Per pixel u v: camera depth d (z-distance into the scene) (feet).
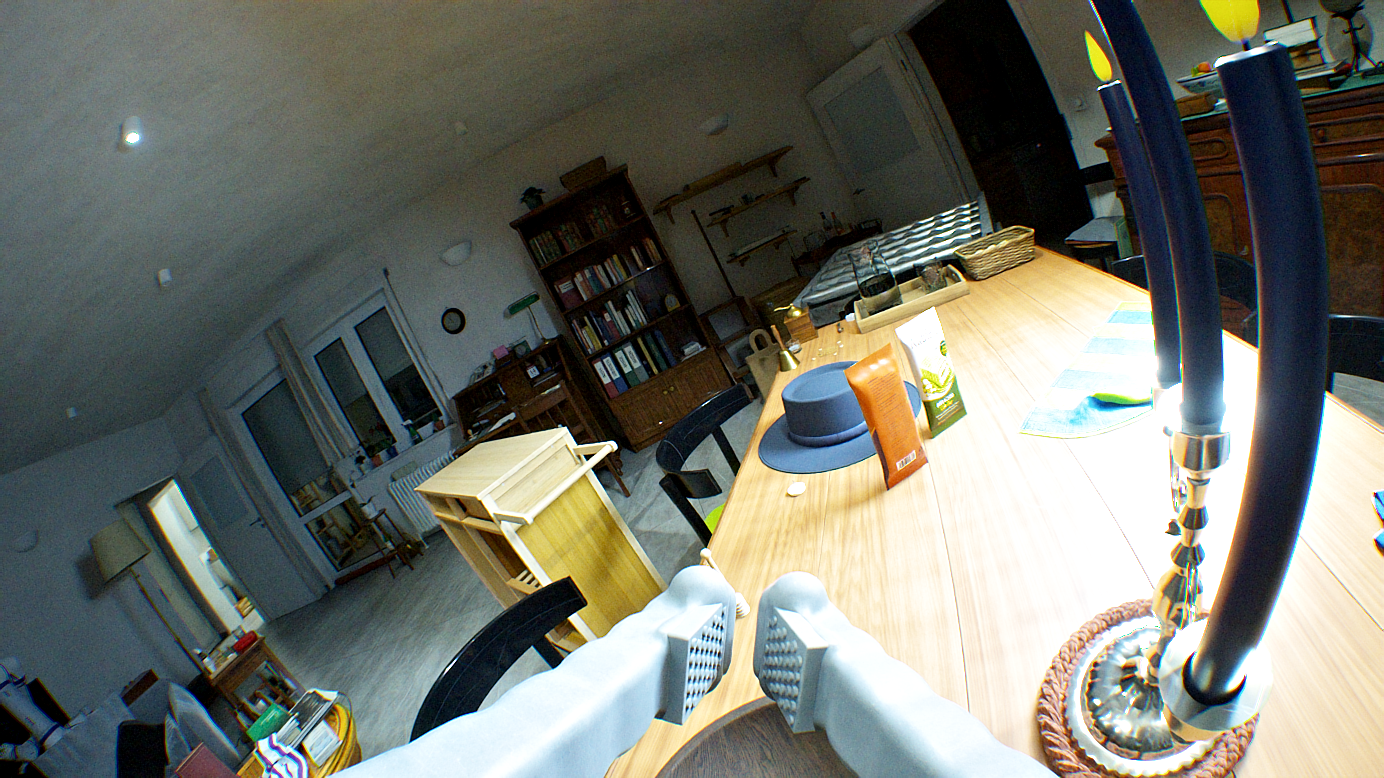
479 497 3.689
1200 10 2.507
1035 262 3.435
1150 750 0.422
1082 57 4.805
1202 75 2.622
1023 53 12.820
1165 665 0.262
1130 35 0.279
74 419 4.973
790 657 0.314
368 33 4.354
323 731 2.577
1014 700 0.809
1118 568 0.927
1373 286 1.251
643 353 12.196
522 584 4.615
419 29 4.935
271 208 6.395
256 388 10.883
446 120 7.892
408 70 5.682
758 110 11.812
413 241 10.903
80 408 4.998
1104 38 4.222
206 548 13.562
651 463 10.450
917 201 10.544
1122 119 0.508
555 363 11.699
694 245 12.116
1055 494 1.343
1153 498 1.022
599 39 7.937
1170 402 0.442
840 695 0.254
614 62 9.260
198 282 6.294
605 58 8.871
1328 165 1.412
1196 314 0.349
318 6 3.334
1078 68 5.000
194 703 3.178
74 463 5.479
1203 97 2.570
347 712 3.064
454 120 8.081
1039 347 2.264
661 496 8.626
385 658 6.615
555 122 11.011
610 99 11.176
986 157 10.938
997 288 3.386
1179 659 0.255
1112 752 0.493
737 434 9.711
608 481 10.610
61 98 1.308
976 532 1.429
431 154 8.870
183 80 2.624
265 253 7.605
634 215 11.032
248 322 9.899
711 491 3.072
